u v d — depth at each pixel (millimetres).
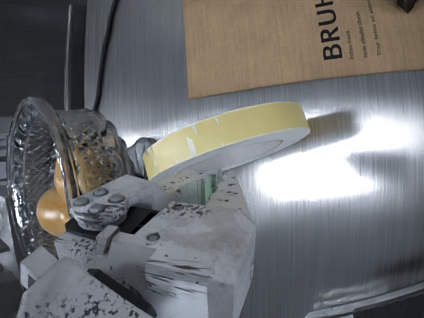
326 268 248
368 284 223
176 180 157
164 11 347
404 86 195
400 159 203
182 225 104
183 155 178
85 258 95
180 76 338
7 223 1195
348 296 235
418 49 180
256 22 267
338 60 224
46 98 1142
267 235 285
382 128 211
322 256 250
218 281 81
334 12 219
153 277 84
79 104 1265
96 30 448
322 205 248
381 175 214
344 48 219
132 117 398
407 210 201
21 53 1037
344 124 231
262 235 288
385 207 213
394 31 190
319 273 253
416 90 189
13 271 1278
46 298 56
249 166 292
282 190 272
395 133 204
